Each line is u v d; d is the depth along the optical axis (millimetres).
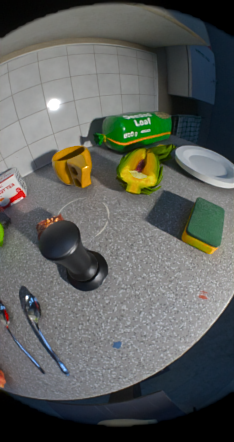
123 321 131
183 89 397
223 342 452
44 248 96
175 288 152
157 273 170
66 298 153
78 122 396
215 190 271
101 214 248
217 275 151
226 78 386
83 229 229
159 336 112
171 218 229
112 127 342
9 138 282
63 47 139
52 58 162
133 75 341
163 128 425
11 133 276
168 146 288
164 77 400
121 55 246
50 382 51
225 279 143
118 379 70
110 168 353
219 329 556
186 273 163
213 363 333
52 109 310
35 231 233
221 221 178
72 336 116
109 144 399
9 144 295
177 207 245
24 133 307
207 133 953
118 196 276
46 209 270
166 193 272
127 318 133
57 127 365
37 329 116
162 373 405
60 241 97
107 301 150
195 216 190
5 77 121
